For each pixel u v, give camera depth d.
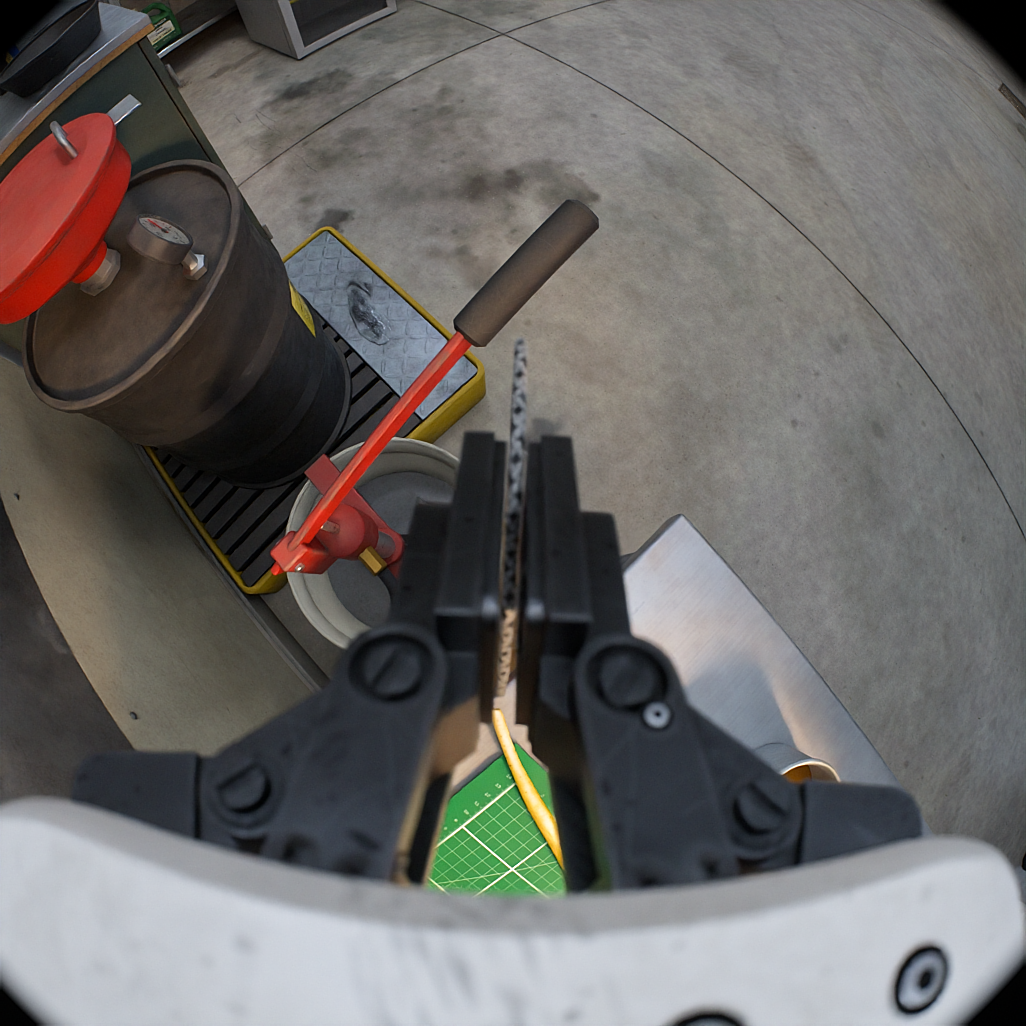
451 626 0.061
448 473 0.812
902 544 1.183
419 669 0.057
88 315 0.519
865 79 1.444
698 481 1.198
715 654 0.350
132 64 0.443
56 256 0.350
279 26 1.208
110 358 0.511
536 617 0.062
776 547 1.181
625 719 0.052
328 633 0.719
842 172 1.336
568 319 1.244
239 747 0.052
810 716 0.344
